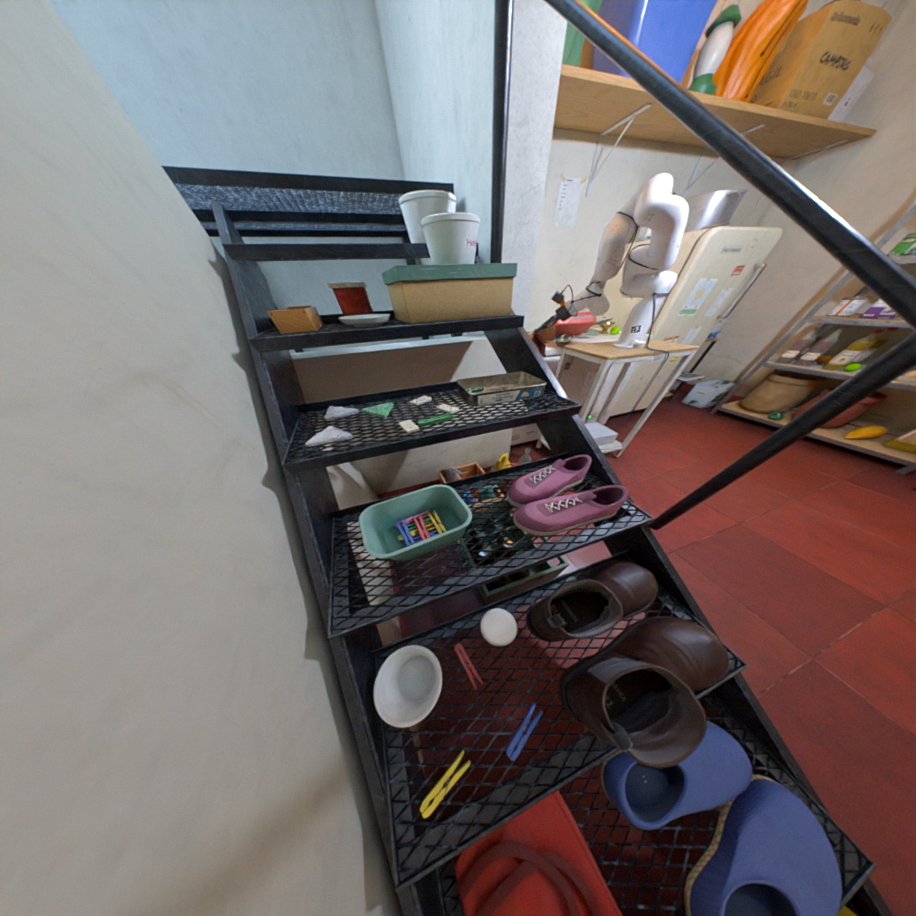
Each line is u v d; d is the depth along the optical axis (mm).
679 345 1039
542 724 645
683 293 1287
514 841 340
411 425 439
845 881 318
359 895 263
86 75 366
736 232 1123
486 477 549
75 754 132
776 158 1438
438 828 279
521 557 389
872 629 783
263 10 705
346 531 450
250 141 852
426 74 652
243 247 493
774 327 1821
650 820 335
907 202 1265
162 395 273
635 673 362
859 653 736
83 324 223
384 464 1134
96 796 133
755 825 332
